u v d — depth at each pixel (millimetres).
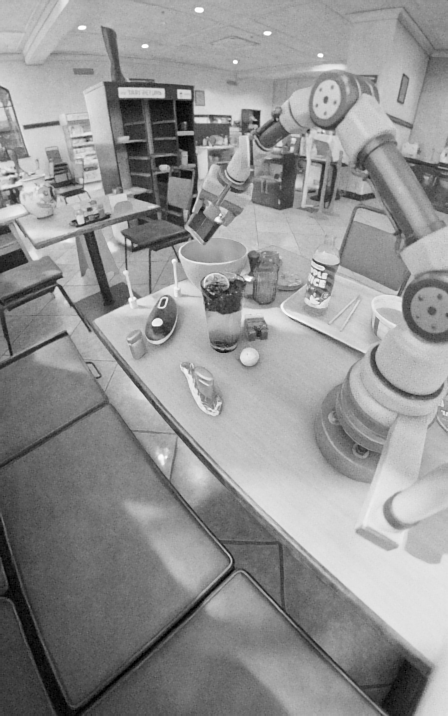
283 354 584
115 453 686
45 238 1167
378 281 1102
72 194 3485
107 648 379
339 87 224
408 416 298
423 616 240
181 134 2315
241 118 9097
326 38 4287
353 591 270
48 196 1361
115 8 3082
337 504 354
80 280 2290
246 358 535
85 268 2318
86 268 2327
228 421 461
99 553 506
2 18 2738
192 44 5008
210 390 462
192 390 498
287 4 3082
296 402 491
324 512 346
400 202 237
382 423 312
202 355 579
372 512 220
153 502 597
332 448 381
